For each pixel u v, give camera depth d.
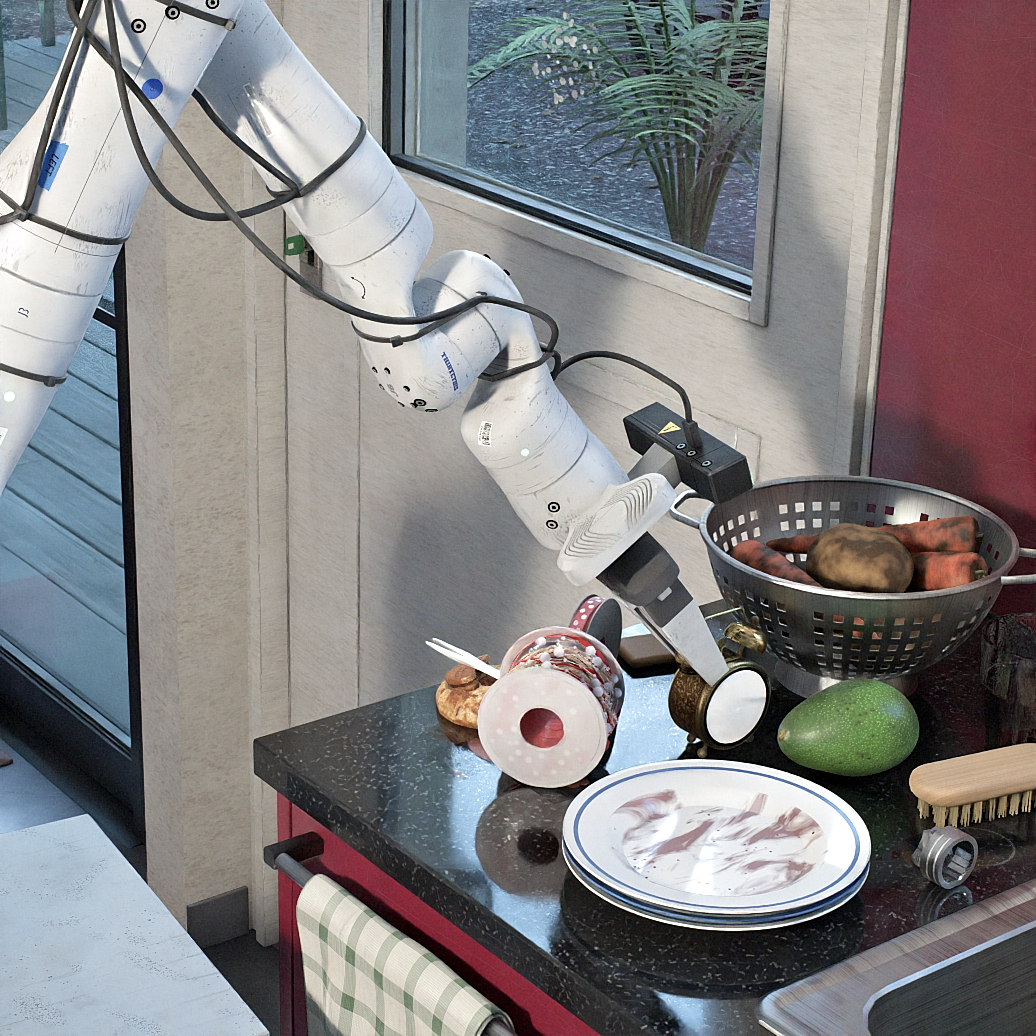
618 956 1.492
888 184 1.986
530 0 9.742
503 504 2.586
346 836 1.665
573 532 1.585
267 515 2.949
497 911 1.537
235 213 1.314
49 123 1.325
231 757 3.100
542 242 2.424
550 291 2.440
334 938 1.639
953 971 1.497
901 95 1.944
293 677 3.041
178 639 2.990
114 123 1.343
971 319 1.935
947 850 1.561
